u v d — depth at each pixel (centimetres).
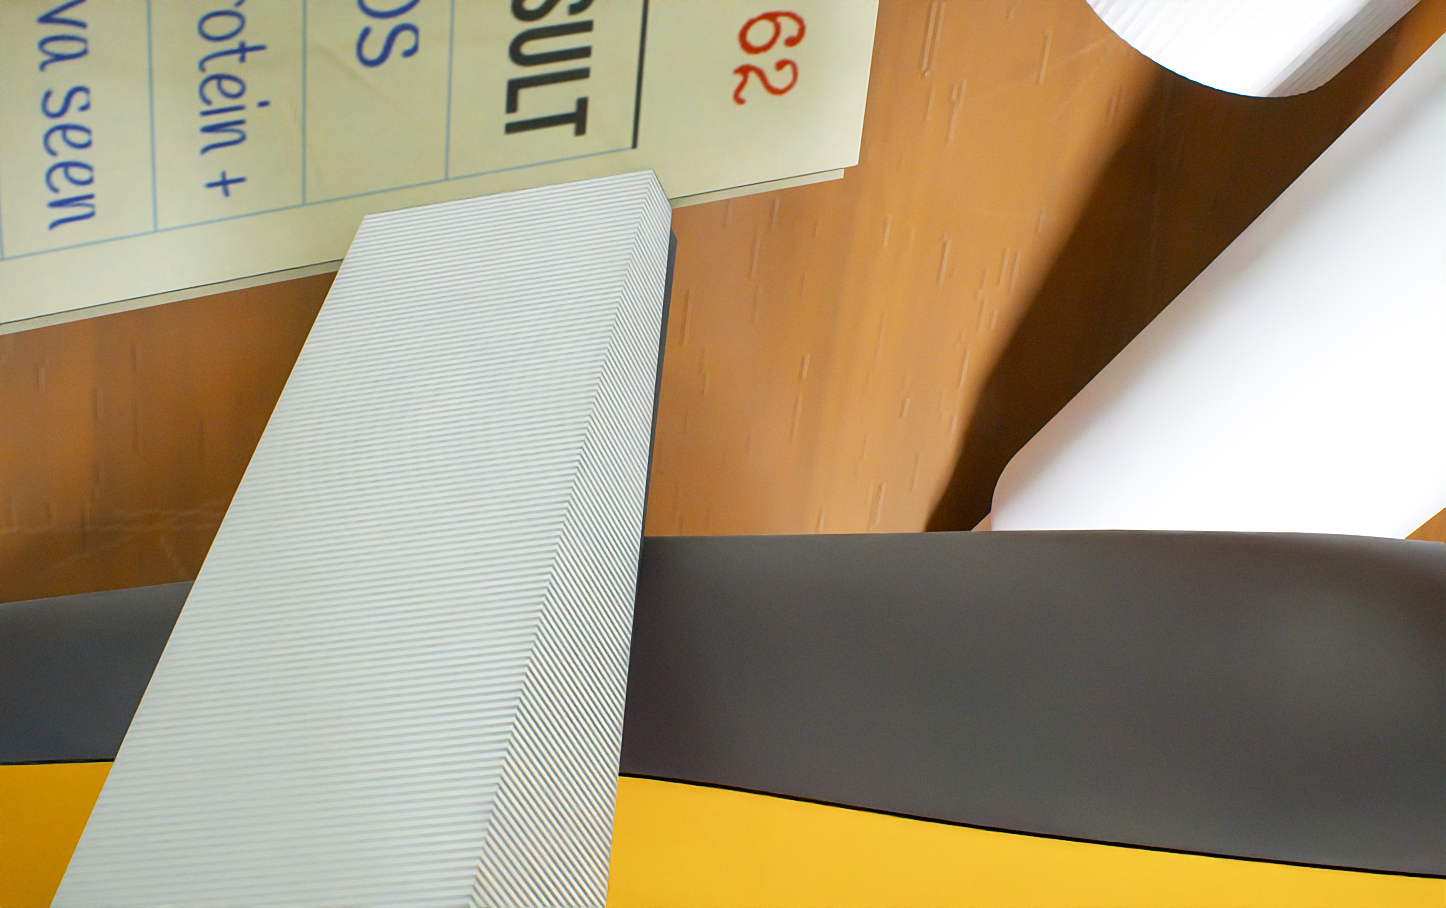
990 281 27.9
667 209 10.8
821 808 9.4
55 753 10.4
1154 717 9.3
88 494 23.9
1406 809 8.9
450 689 8.2
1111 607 9.5
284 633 8.7
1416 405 22.7
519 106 21.7
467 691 8.2
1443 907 8.8
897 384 28.1
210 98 20.2
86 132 19.9
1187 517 24.8
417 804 7.8
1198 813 9.1
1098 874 9.2
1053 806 9.2
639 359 10.0
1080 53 26.6
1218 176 28.6
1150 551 9.8
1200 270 29.4
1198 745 9.2
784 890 9.6
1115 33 26.7
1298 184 23.4
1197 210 28.8
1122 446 25.1
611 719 8.9
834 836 9.4
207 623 8.8
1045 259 28.1
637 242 10.3
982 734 9.4
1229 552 9.8
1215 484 24.4
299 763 8.1
